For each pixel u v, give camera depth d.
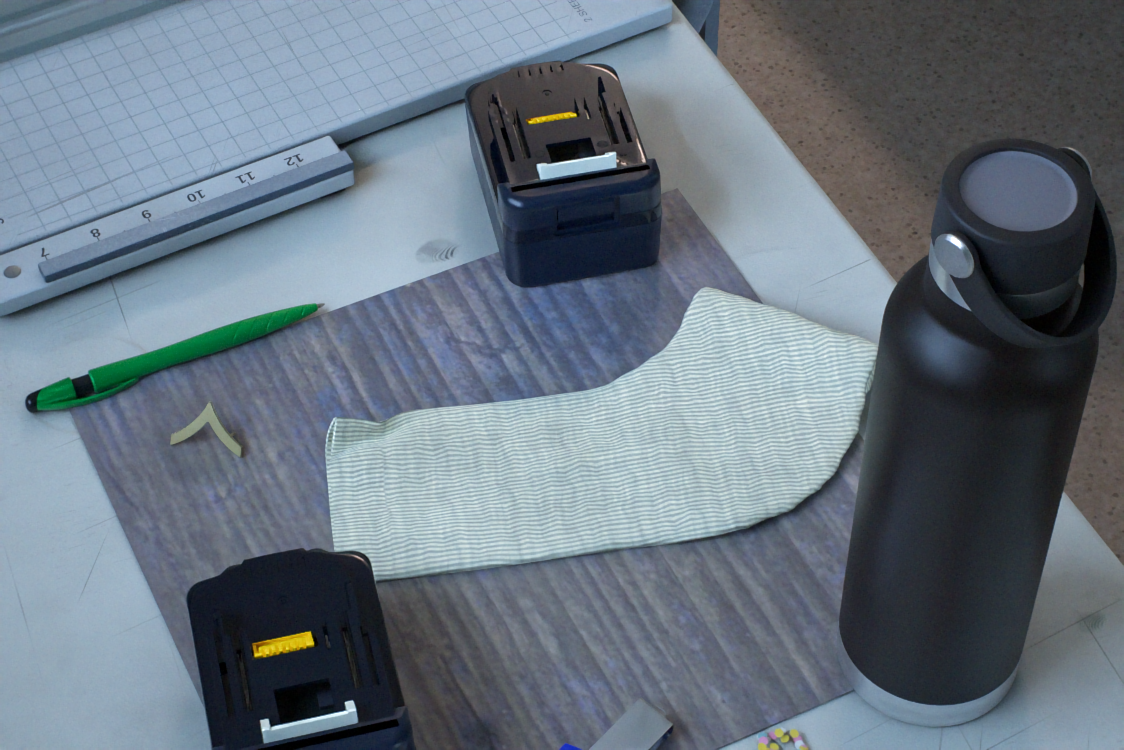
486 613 0.960
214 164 1.116
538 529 0.984
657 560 0.977
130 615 0.963
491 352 1.054
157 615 0.963
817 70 2.281
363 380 1.044
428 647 0.949
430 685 0.937
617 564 0.976
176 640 0.953
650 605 0.962
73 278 1.071
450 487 0.999
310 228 1.109
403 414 1.022
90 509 0.999
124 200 1.100
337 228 1.109
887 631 0.886
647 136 1.148
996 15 2.331
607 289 1.079
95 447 1.020
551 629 0.955
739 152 1.140
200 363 1.052
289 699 0.880
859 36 2.313
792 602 0.962
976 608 0.860
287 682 0.873
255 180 1.108
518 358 1.052
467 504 0.992
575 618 0.958
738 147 1.143
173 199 1.101
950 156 2.199
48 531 0.992
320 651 0.882
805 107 2.246
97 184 1.108
